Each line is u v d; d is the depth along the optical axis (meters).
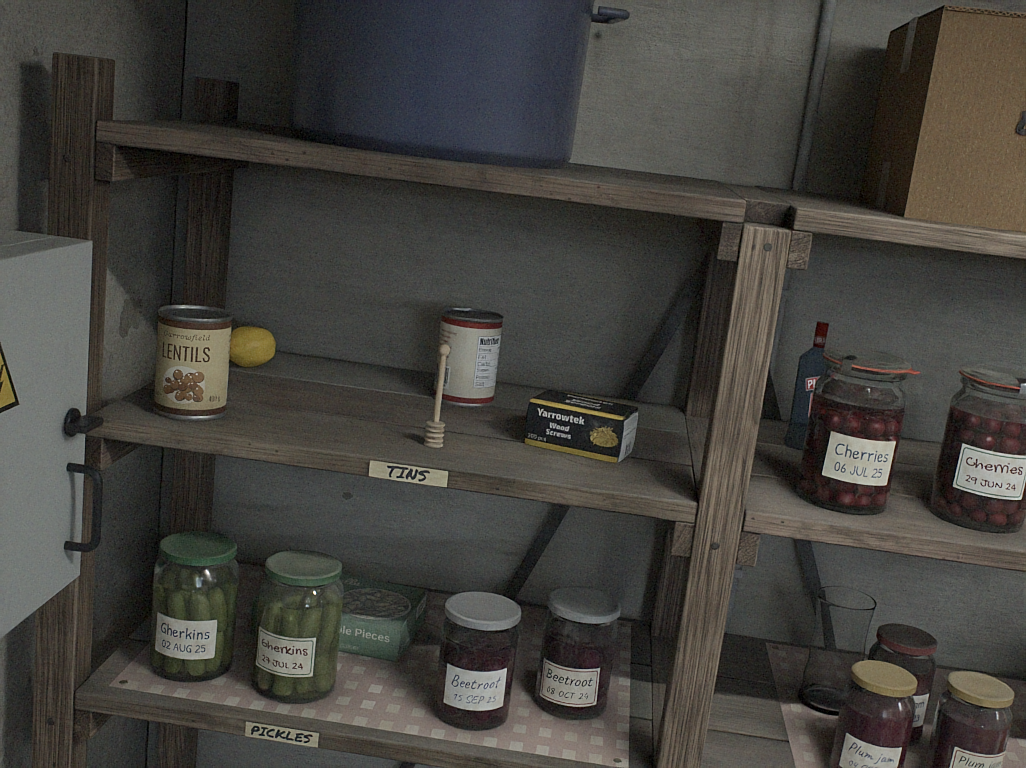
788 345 1.601
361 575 1.733
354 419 1.349
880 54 1.510
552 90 1.240
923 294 1.568
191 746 1.759
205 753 1.819
